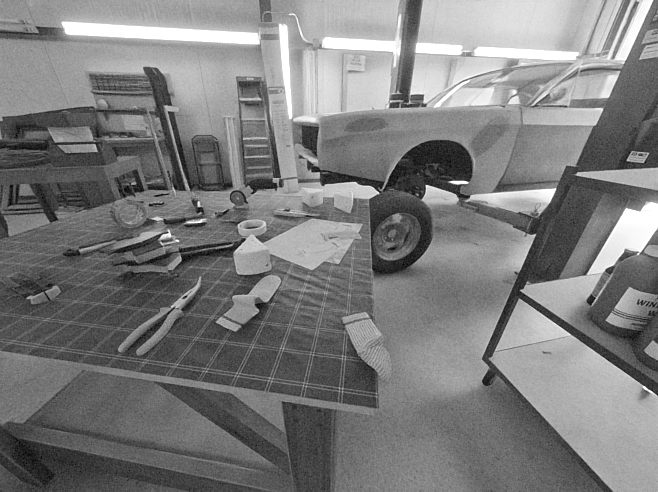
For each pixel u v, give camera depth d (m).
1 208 3.609
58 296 0.567
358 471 0.911
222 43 3.602
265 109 4.268
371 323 0.483
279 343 0.447
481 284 1.930
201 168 4.311
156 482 0.779
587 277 1.053
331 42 3.810
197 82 3.905
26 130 3.591
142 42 3.574
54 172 1.606
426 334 1.486
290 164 4.138
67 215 2.008
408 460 0.940
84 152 1.774
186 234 0.868
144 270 0.652
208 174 4.355
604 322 0.780
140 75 3.681
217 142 4.261
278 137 3.968
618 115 1.453
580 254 1.779
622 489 0.750
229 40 3.511
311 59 4.096
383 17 4.038
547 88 2.001
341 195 1.060
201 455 0.769
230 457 0.764
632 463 0.806
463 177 2.236
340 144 1.757
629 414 0.939
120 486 0.876
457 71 4.665
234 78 3.987
